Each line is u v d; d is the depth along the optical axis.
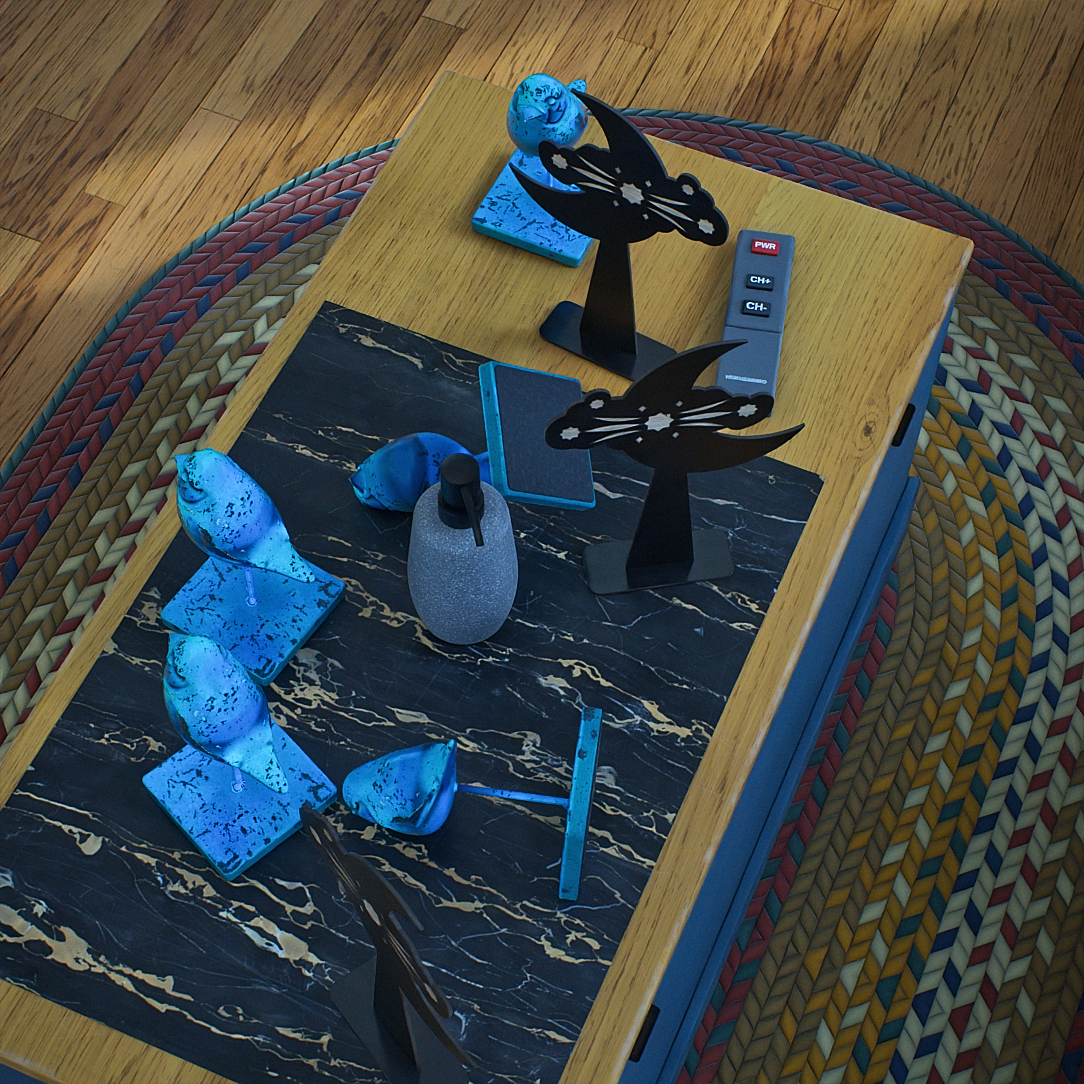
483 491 1.526
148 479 2.225
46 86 2.540
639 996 1.463
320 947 1.478
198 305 2.351
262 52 2.576
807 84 2.560
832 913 1.973
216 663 1.410
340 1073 1.430
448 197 1.855
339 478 1.692
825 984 1.935
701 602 1.634
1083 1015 1.923
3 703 2.079
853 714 2.086
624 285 1.699
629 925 1.491
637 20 2.615
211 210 2.438
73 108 2.521
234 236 2.405
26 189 2.453
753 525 1.673
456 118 1.906
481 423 1.723
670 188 1.584
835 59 2.583
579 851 1.430
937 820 2.025
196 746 1.431
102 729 1.568
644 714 1.581
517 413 1.568
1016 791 2.043
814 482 1.696
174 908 1.492
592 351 1.761
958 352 2.331
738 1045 1.903
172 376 2.298
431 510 1.516
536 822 1.532
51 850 1.515
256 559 1.519
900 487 2.062
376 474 1.635
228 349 2.319
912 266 1.820
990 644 2.131
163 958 1.472
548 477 1.578
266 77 2.553
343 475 1.693
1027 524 2.210
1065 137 2.519
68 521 2.195
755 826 1.833
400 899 1.214
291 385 1.741
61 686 1.588
